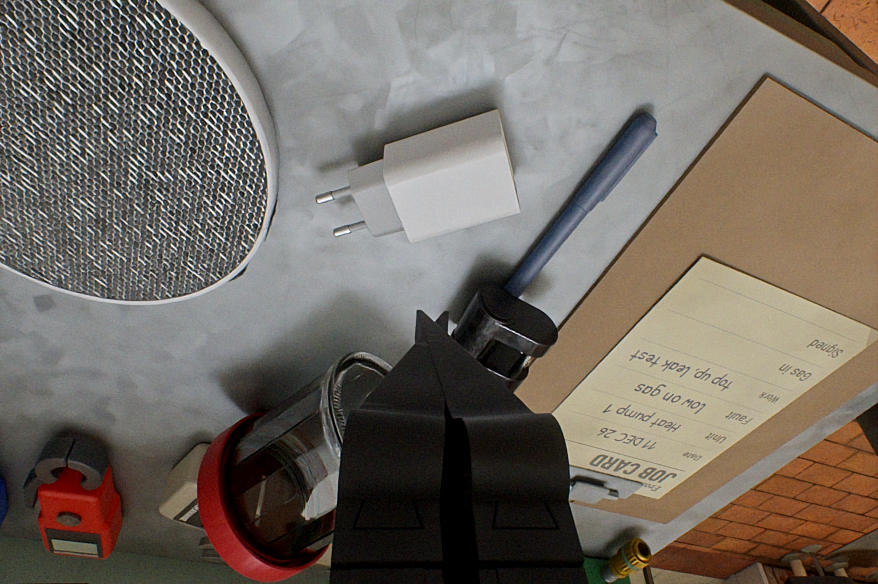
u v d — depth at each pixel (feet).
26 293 1.028
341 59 0.766
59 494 1.323
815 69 0.798
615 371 1.215
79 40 0.695
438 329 0.543
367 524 0.340
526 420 0.381
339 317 1.096
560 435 0.373
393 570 0.322
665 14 0.742
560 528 0.350
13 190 0.831
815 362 1.219
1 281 1.007
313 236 0.964
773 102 0.818
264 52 0.757
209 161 0.806
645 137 0.822
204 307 1.066
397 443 0.357
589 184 0.886
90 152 0.789
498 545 0.337
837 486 7.657
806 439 1.448
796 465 7.243
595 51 0.771
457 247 0.991
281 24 0.734
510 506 0.359
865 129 0.864
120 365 1.168
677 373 1.228
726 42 0.769
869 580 9.931
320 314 1.089
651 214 0.954
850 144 0.869
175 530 1.664
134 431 1.325
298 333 1.122
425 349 0.506
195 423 1.312
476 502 0.359
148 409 1.271
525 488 0.362
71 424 1.298
